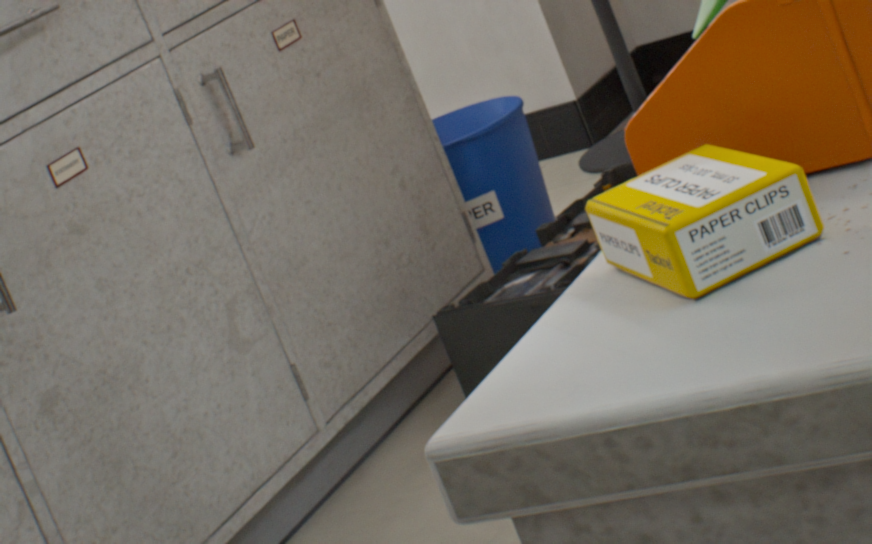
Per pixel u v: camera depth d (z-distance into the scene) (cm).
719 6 42.1
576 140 388.8
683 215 54.4
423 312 276.7
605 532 51.1
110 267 225.2
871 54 59.4
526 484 50.4
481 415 52.0
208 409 233.0
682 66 62.1
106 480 215.8
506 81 392.7
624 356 52.2
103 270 224.1
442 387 280.9
